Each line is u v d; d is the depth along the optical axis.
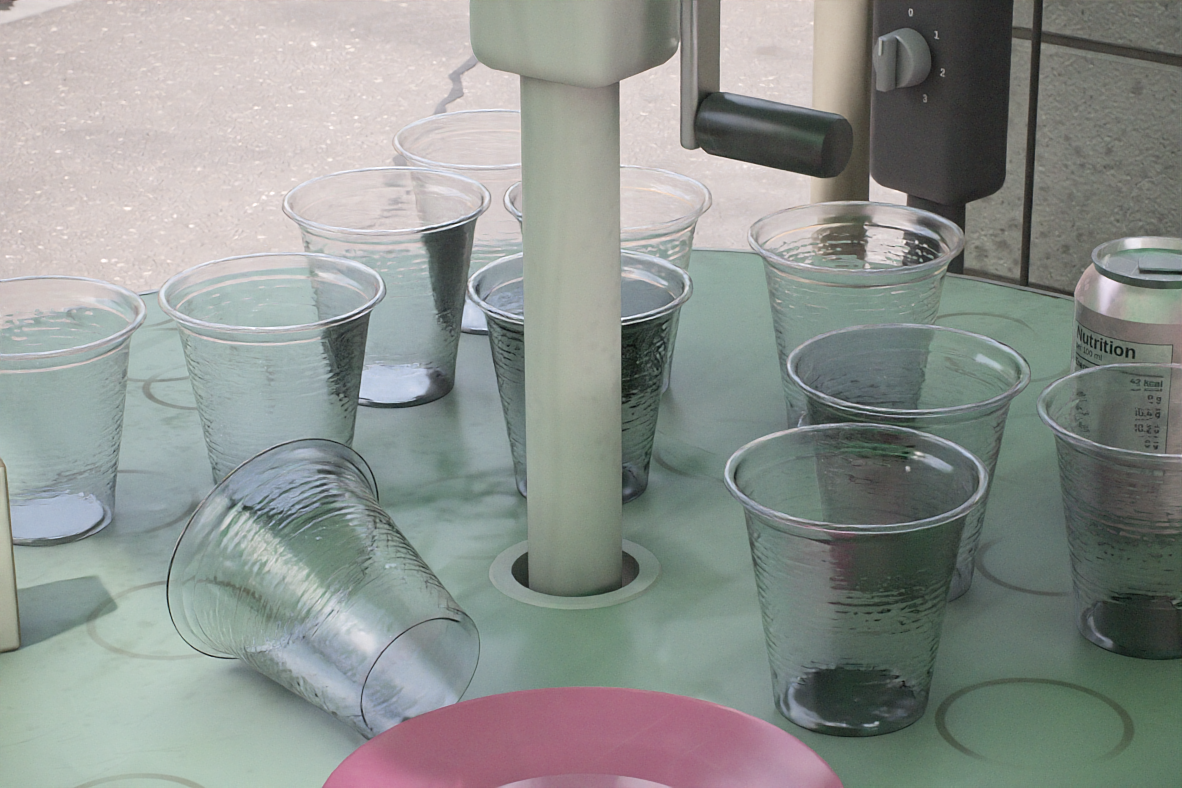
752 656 1.160
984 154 2.018
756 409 1.389
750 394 1.405
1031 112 2.361
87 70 4.603
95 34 4.793
